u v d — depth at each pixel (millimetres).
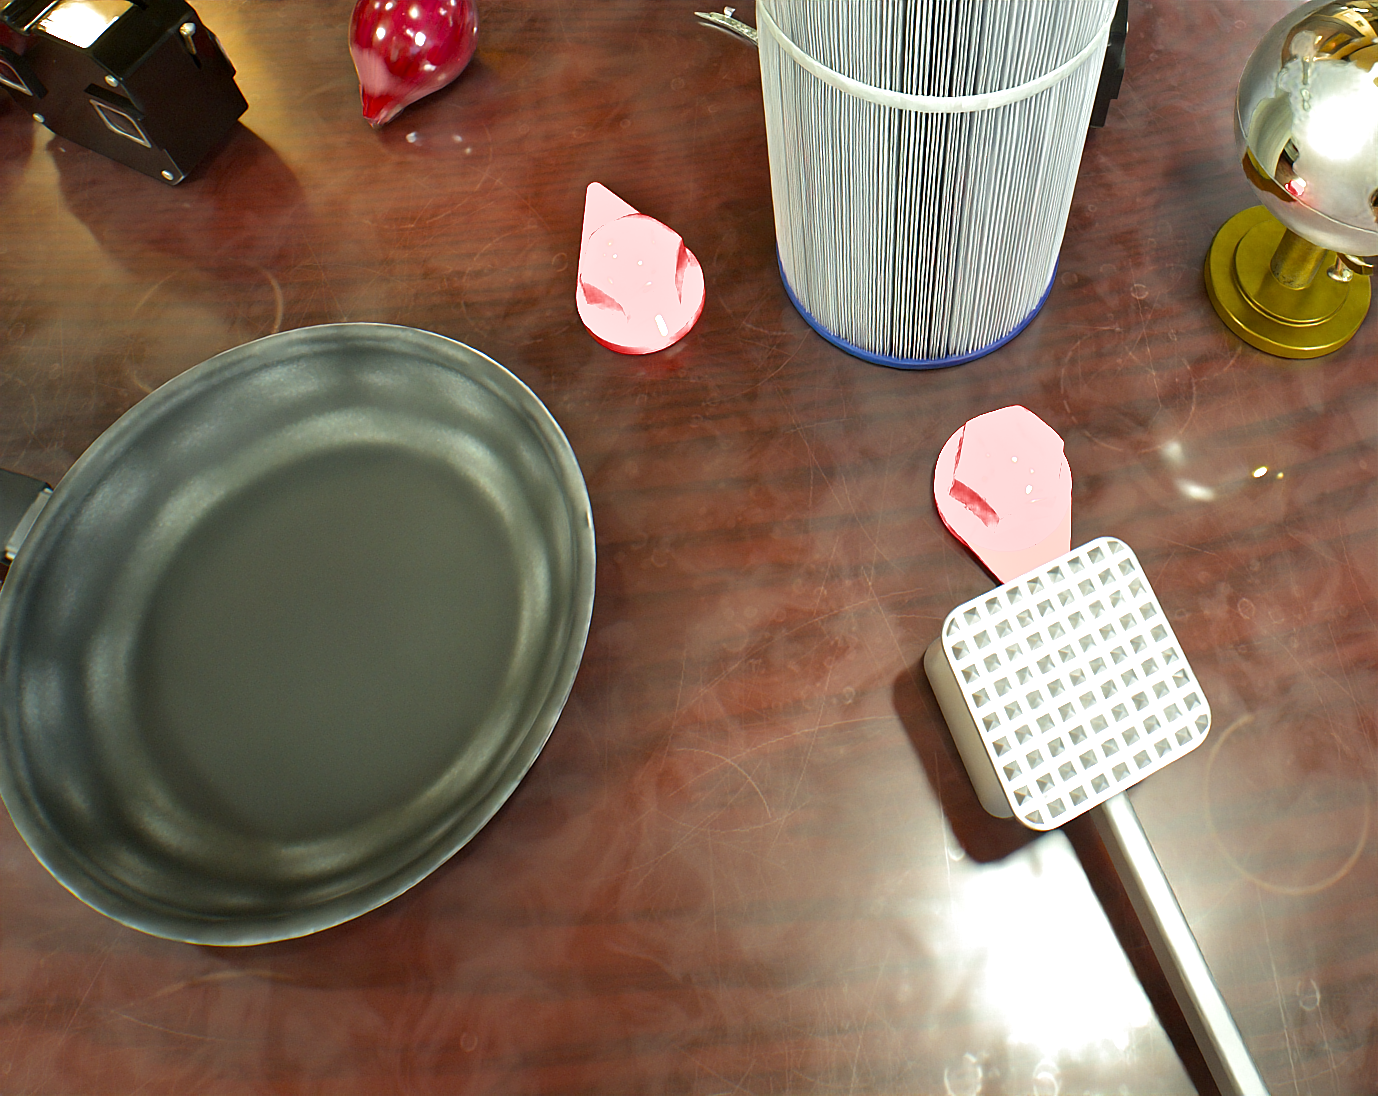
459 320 479
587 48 586
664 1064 317
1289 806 382
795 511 440
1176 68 612
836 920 349
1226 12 643
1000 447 419
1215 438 475
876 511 443
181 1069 296
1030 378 486
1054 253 482
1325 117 401
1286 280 509
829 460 455
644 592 414
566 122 554
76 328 456
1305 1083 325
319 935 328
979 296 456
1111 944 350
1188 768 389
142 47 455
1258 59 435
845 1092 317
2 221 485
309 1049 306
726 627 408
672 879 352
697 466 448
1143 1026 335
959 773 382
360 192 516
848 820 369
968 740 379
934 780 380
